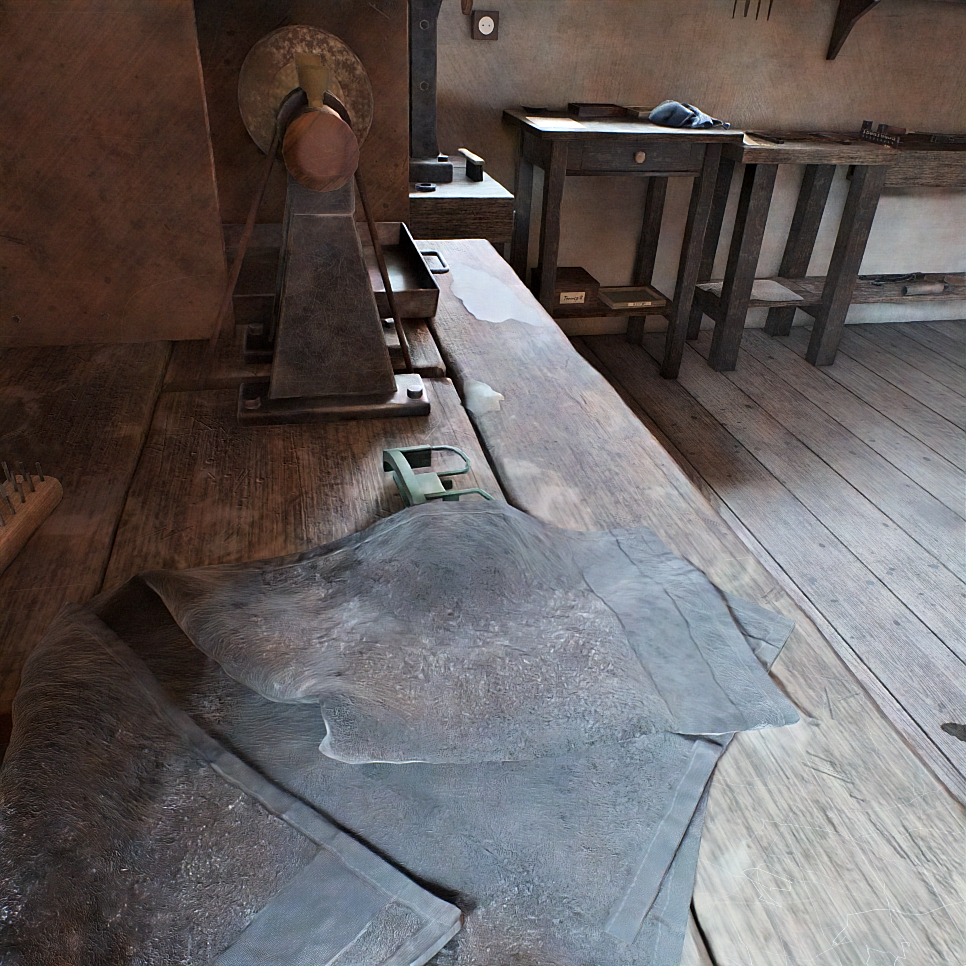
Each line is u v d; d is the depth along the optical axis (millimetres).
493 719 361
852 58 2859
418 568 447
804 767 372
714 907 312
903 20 2825
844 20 2726
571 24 2595
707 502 572
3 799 289
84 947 262
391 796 345
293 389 650
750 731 389
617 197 2945
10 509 481
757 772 368
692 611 443
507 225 2033
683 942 296
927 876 326
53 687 341
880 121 3012
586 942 294
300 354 635
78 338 762
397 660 382
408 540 460
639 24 2641
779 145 2580
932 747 1467
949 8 2838
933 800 359
